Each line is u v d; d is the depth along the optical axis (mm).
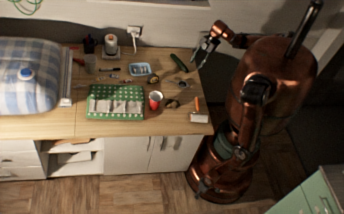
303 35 1324
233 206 2273
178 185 2305
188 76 2035
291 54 1405
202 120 1767
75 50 2013
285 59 1421
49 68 1612
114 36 1944
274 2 2024
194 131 1749
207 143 2042
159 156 2032
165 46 2200
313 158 2683
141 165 2102
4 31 1926
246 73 1438
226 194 2130
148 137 1816
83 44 1951
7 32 1935
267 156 2615
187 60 2138
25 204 2038
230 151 1898
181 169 2243
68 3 1829
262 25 2168
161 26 2053
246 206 2291
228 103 1653
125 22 1989
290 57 1418
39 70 1556
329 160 2698
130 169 2128
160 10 1951
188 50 2210
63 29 1972
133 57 2064
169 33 2109
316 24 2231
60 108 1699
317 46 2381
